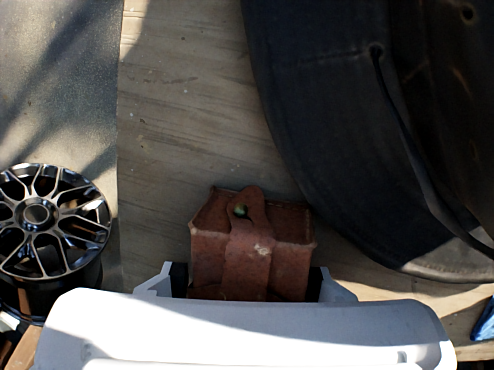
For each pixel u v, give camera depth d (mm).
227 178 220
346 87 160
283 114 172
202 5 169
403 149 171
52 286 916
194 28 176
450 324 249
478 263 204
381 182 186
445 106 119
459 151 122
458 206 186
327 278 205
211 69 187
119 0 862
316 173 186
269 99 167
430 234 201
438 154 146
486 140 90
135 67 194
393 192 189
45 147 1188
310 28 151
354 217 199
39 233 953
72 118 1097
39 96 1078
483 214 115
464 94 99
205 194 230
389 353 138
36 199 1047
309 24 151
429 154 159
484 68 80
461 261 207
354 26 143
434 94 123
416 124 153
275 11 150
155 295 183
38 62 1009
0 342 1445
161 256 269
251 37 154
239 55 180
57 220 1023
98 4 875
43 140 1173
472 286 225
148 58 190
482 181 103
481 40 78
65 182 1189
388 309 163
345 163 182
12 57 1014
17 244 1519
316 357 138
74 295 165
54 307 154
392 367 52
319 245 233
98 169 1184
